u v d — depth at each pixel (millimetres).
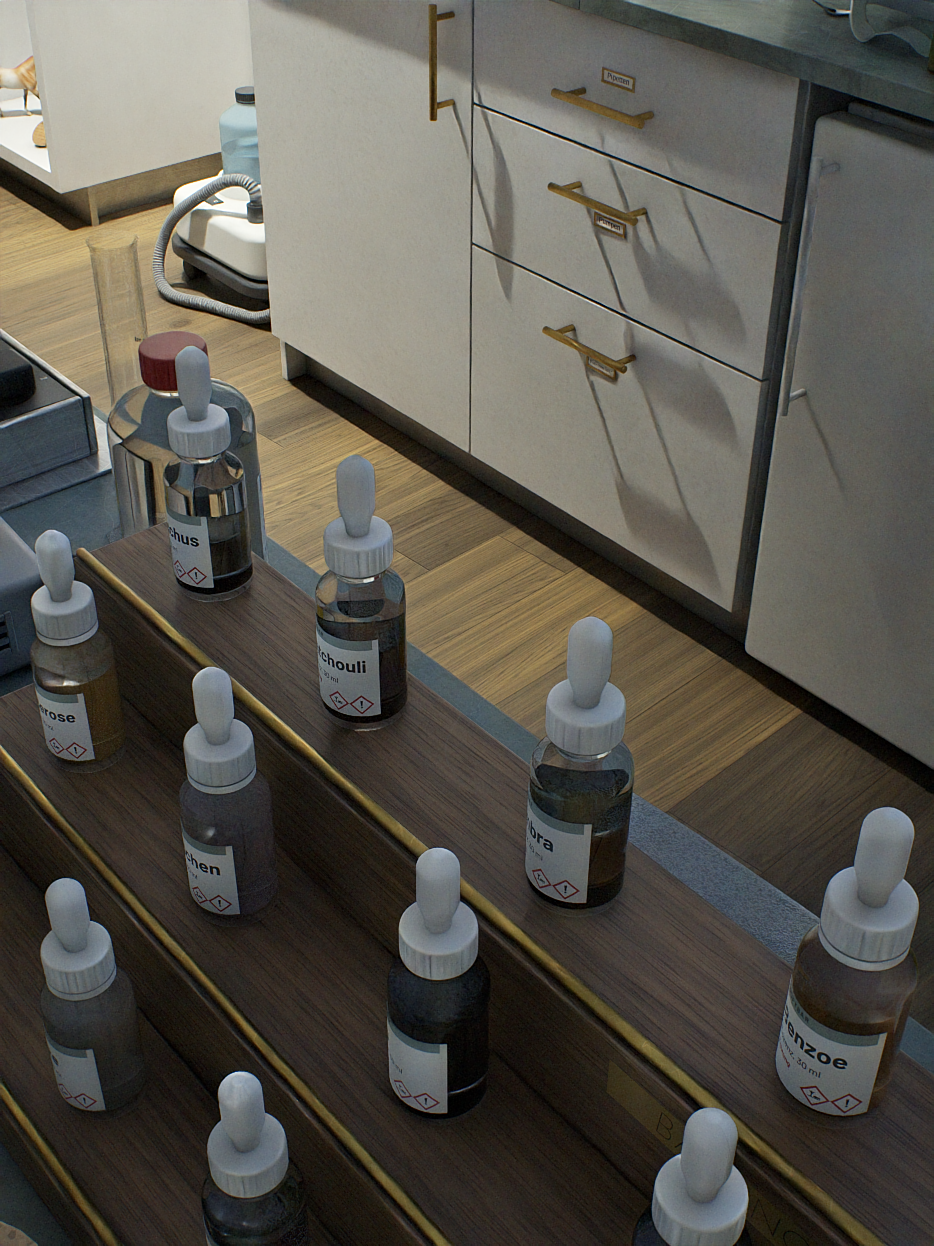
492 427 2588
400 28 2378
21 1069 598
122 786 647
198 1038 578
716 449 2193
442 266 2526
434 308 2588
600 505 2444
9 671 841
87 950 541
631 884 527
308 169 2721
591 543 2608
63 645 616
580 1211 489
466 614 2469
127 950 607
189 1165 565
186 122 3765
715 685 2327
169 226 3354
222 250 3289
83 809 635
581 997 482
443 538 2644
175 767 656
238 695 601
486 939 513
